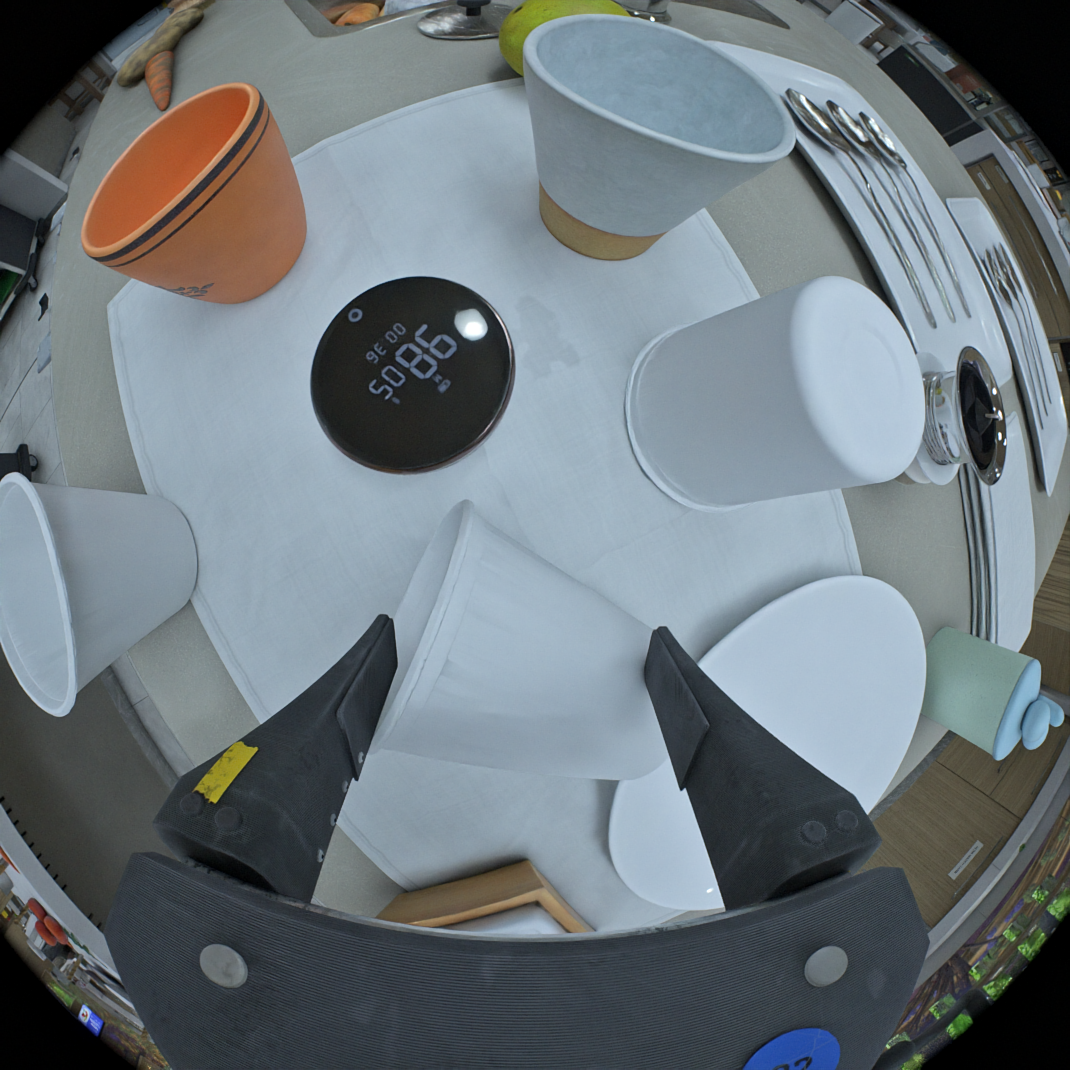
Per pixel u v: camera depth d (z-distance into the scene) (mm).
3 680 471
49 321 789
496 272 154
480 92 137
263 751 60
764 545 177
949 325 169
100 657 89
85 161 93
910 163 144
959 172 158
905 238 159
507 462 163
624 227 121
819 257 163
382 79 130
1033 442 196
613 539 170
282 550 160
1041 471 193
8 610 74
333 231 144
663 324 162
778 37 129
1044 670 875
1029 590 184
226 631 161
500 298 155
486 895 158
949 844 818
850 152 148
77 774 623
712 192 89
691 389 121
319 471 157
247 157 70
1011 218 358
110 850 576
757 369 92
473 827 182
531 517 166
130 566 105
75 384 136
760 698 177
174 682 162
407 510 162
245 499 156
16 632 76
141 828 755
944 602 198
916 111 143
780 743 69
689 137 105
